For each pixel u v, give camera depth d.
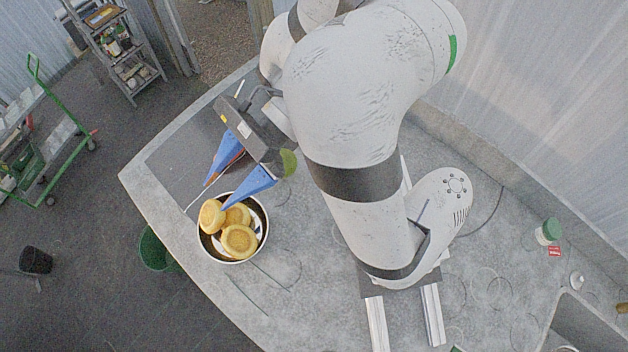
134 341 1.177
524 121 0.593
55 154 1.504
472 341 0.446
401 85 0.140
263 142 0.330
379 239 0.194
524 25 0.417
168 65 2.339
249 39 2.431
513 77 0.534
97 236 1.496
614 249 0.405
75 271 1.365
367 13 0.140
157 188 0.653
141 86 2.026
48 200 1.552
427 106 0.635
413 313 0.492
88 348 1.119
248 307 0.513
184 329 1.235
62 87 2.494
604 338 0.424
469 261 0.534
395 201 0.171
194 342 1.203
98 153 1.852
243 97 0.787
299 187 0.640
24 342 1.071
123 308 1.270
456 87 0.701
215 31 2.585
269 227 0.596
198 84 2.135
